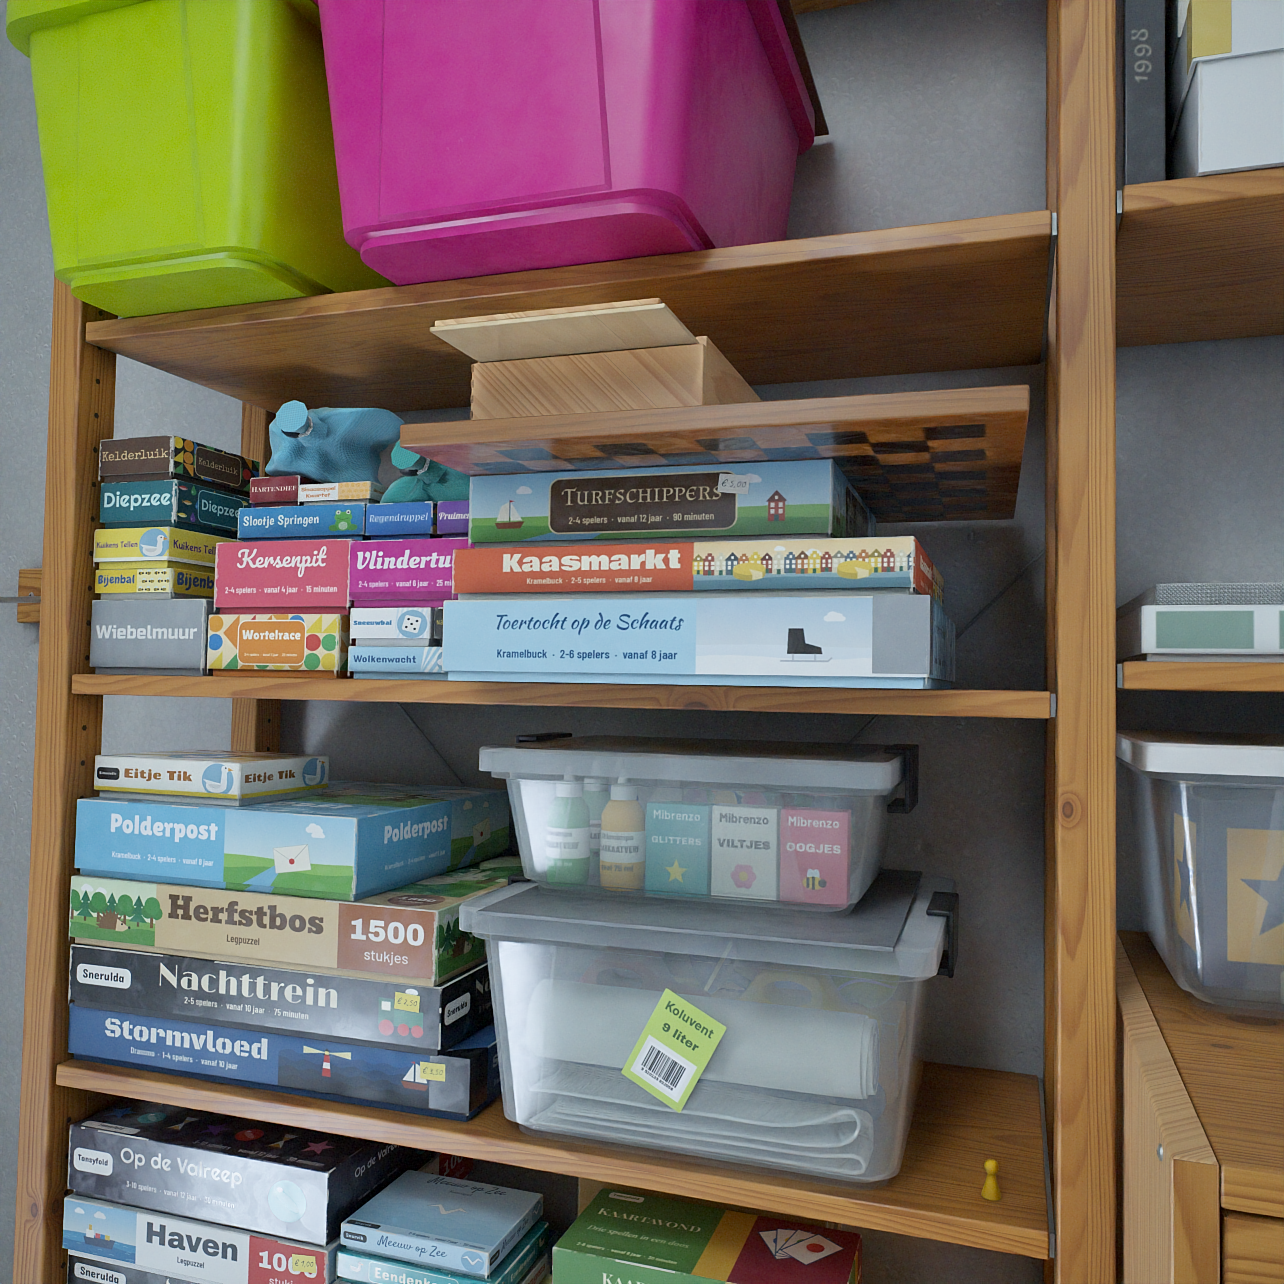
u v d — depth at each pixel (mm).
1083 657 696
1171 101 770
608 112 728
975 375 1035
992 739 1015
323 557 917
